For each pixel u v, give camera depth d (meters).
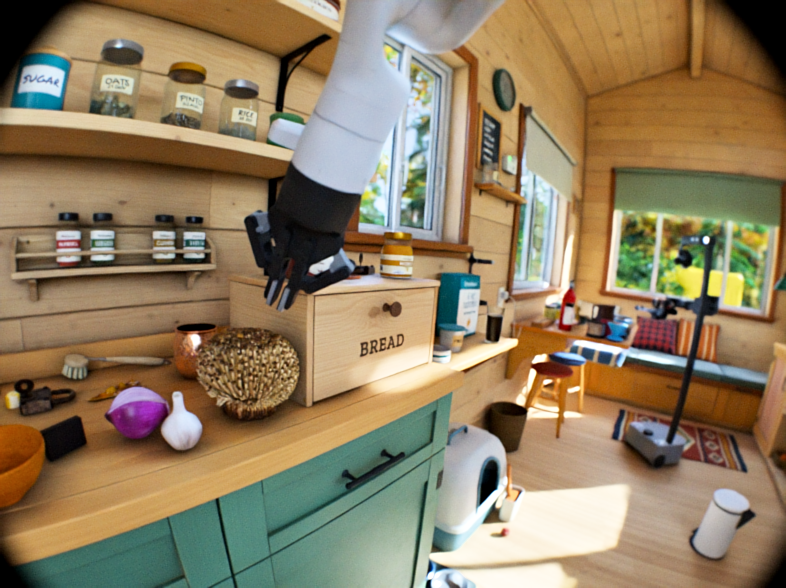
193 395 0.546
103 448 0.357
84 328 0.577
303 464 0.482
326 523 0.543
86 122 0.375
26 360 0.478
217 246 0.779
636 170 2.973
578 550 1.266
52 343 0.529
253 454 0.406
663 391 2.593
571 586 1.081
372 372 0.664
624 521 1.416
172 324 0.726
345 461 0.563
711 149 2.517
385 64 0.238
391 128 0.287
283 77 0.800
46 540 0.214
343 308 0.578
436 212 1.598
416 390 0.656
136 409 0.370
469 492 1.258
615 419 2.558
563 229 3.001
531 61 1.992
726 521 1.045
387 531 0.704
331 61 0.810
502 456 1.487
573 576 1.129
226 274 0.810
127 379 0.569
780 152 2.080
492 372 2.172
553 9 1.949
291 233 0.345
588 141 3.276
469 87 1.458
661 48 2.275
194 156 0.597
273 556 0.460
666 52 2.318
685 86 2.539
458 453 1.349
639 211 3.034
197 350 0.594
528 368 2.761
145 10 0.497
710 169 2.560
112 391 0.501
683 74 2.520
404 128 1.335
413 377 0.725
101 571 0.274
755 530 1.159
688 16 1.801
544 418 2.580
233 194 0.783
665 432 1.969
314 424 0.498
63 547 0.226
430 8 0.211
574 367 3.090
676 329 2.957
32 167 0.444
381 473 0.638
